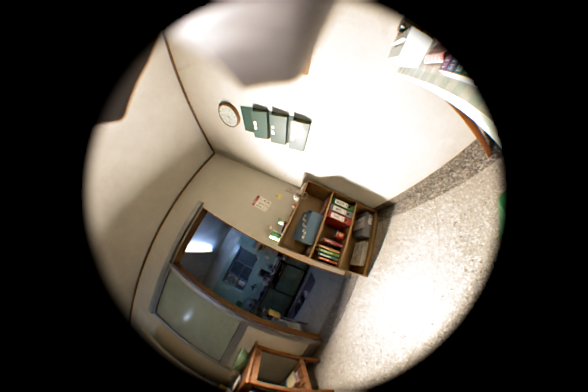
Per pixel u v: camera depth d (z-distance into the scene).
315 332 0.922
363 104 0.486
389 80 0.314
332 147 0.840
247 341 0.651
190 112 0.960
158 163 0.858
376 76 0.331
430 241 0.463
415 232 0.623
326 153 0.915
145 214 0.822
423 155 0.502
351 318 0.692
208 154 1.599
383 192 0.964
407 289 0.443
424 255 0.462
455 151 0.326
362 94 0.443
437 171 0.501
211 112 0.934
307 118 0.716
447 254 0.306
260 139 1.072
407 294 0.419
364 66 0.317
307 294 1.900
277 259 3.167
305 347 0.673
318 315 1.151
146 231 0.851
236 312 0.833
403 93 0.325
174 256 0.966
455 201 0.358
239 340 0.635
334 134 0.739
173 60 0.373
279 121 0.766
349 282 1.086
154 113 0.565
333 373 0.286
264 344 0.659
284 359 0.568
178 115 0.837
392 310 0.433
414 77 0.149
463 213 0.284
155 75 0.341
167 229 1.086
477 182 0.212
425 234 0.526
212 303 0.799
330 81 0.454
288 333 0.779
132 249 0.624
